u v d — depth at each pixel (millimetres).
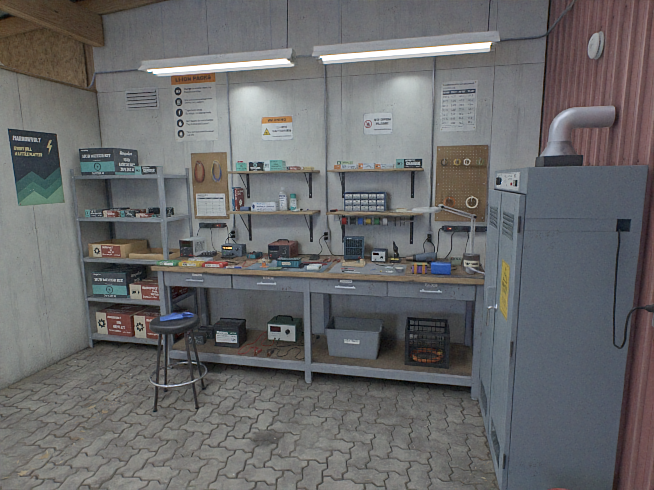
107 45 4022
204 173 3972
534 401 1878
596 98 2253
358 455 2449
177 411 2939
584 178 1690
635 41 1842
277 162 3630
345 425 2748
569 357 1814
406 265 3331
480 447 2507
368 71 3523
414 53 2899
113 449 2530
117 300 3930
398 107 3515
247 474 2302
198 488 2203
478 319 2940
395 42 2839
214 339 3830
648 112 1717
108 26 3988
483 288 2898
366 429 2702
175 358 3571
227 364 3681
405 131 3534
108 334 4097
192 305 4276
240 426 2752
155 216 3793
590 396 1821
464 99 3388
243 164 3709
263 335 3914
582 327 1783
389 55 2939
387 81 3501
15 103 3323
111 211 3850
